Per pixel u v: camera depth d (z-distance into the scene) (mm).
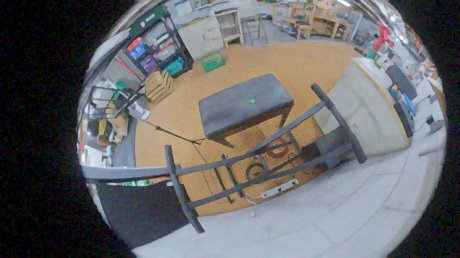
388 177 204
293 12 1467
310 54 1587
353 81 458
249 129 1089
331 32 2118
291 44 1742
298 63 1459
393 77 338
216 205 815
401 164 174
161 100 1357
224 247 236
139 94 203
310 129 1062
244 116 594
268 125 1096
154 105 1338
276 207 617
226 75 1404
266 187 882
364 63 370
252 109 606
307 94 1222
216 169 938
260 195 856
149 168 521
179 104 1272
